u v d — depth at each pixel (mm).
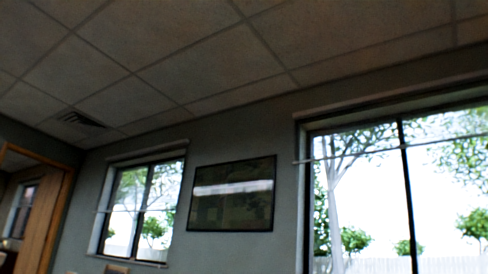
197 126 3173
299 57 2208
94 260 3304
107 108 3207
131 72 2555
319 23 1888
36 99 3150
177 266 2565
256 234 2256
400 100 2022
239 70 2419
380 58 2115
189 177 2930
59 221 4013
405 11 1709
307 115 2380
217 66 2396
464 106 1718
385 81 2145
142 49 2273
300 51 2148
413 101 1976
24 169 6141
